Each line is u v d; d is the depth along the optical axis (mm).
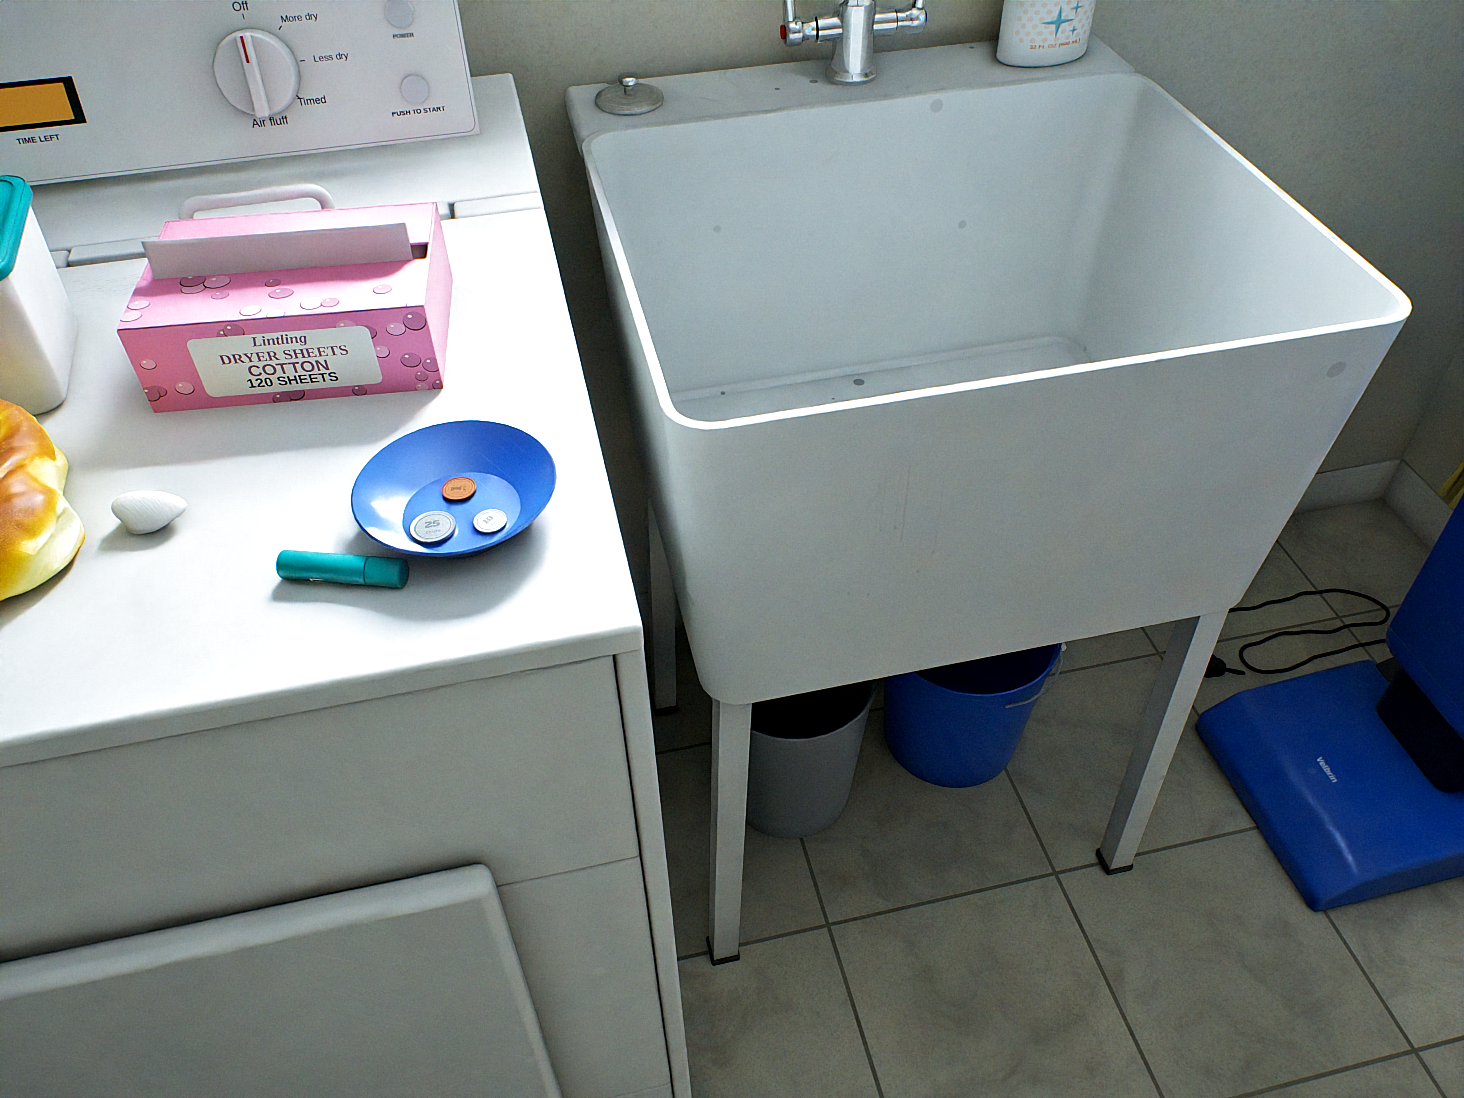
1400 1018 1351
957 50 1223
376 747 606
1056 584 1008
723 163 1145
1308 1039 1335
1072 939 1425
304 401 717
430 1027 779
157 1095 758
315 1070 784
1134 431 881
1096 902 1460
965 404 818
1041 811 1554
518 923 762
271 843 642
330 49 899
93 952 653
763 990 1385
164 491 659
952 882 1482
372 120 928
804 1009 1368
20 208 686
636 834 724
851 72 1160
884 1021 1357
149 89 885
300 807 626
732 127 1123
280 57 877
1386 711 1536
